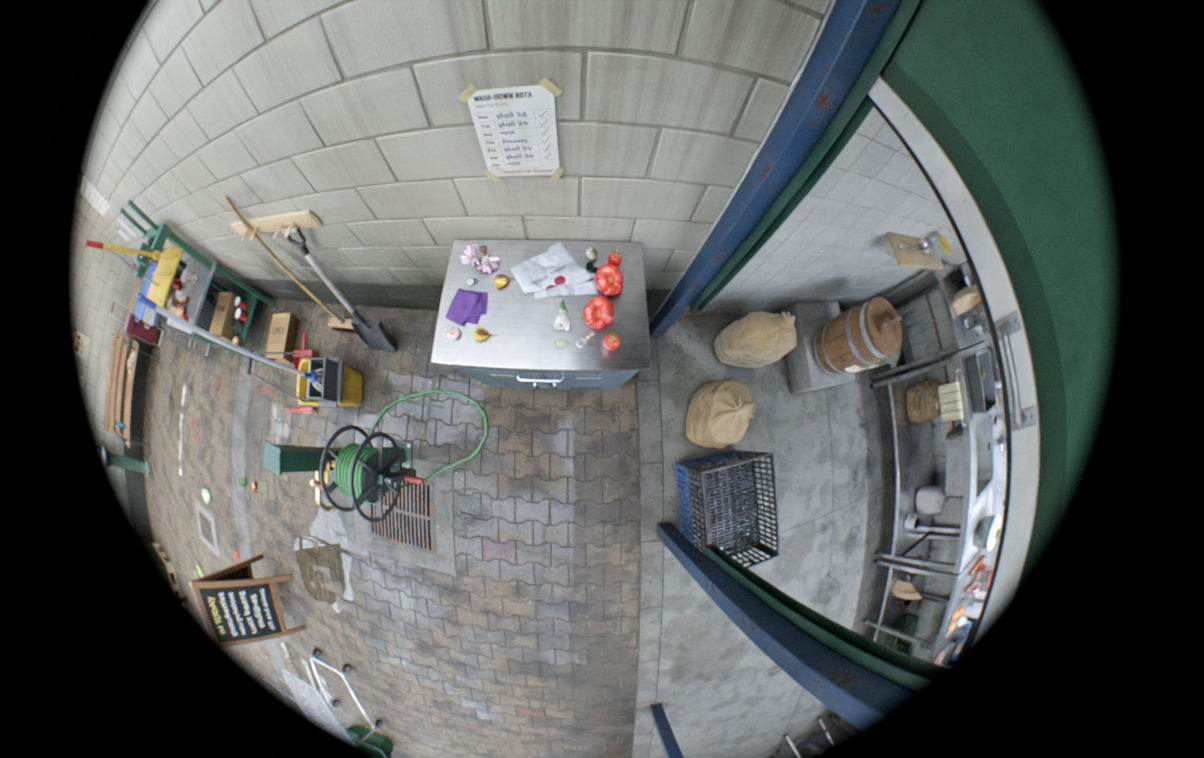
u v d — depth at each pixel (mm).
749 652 902
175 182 501
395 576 1094
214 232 904
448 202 980
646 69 586
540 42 524
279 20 290
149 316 677
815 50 420
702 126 723
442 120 681
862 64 364
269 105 476
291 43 358
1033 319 116
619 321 1071
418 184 887
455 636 943
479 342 1005
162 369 1141
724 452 1629
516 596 1160
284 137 592
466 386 1727
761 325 1497
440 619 994
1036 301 113
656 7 452
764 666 800
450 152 783
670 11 457
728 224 914
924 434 1401
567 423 1680
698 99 650
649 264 1395
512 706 645
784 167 652
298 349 1675
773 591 523
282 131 571
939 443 1294
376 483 821
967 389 913
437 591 1100
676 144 785
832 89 435
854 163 759
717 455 1592
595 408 1729
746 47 507
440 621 985
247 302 1555
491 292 1089
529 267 1123
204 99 325
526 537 1354
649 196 984
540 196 978
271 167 677
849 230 1099
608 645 1011
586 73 602
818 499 1450
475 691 687
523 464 1554
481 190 938
